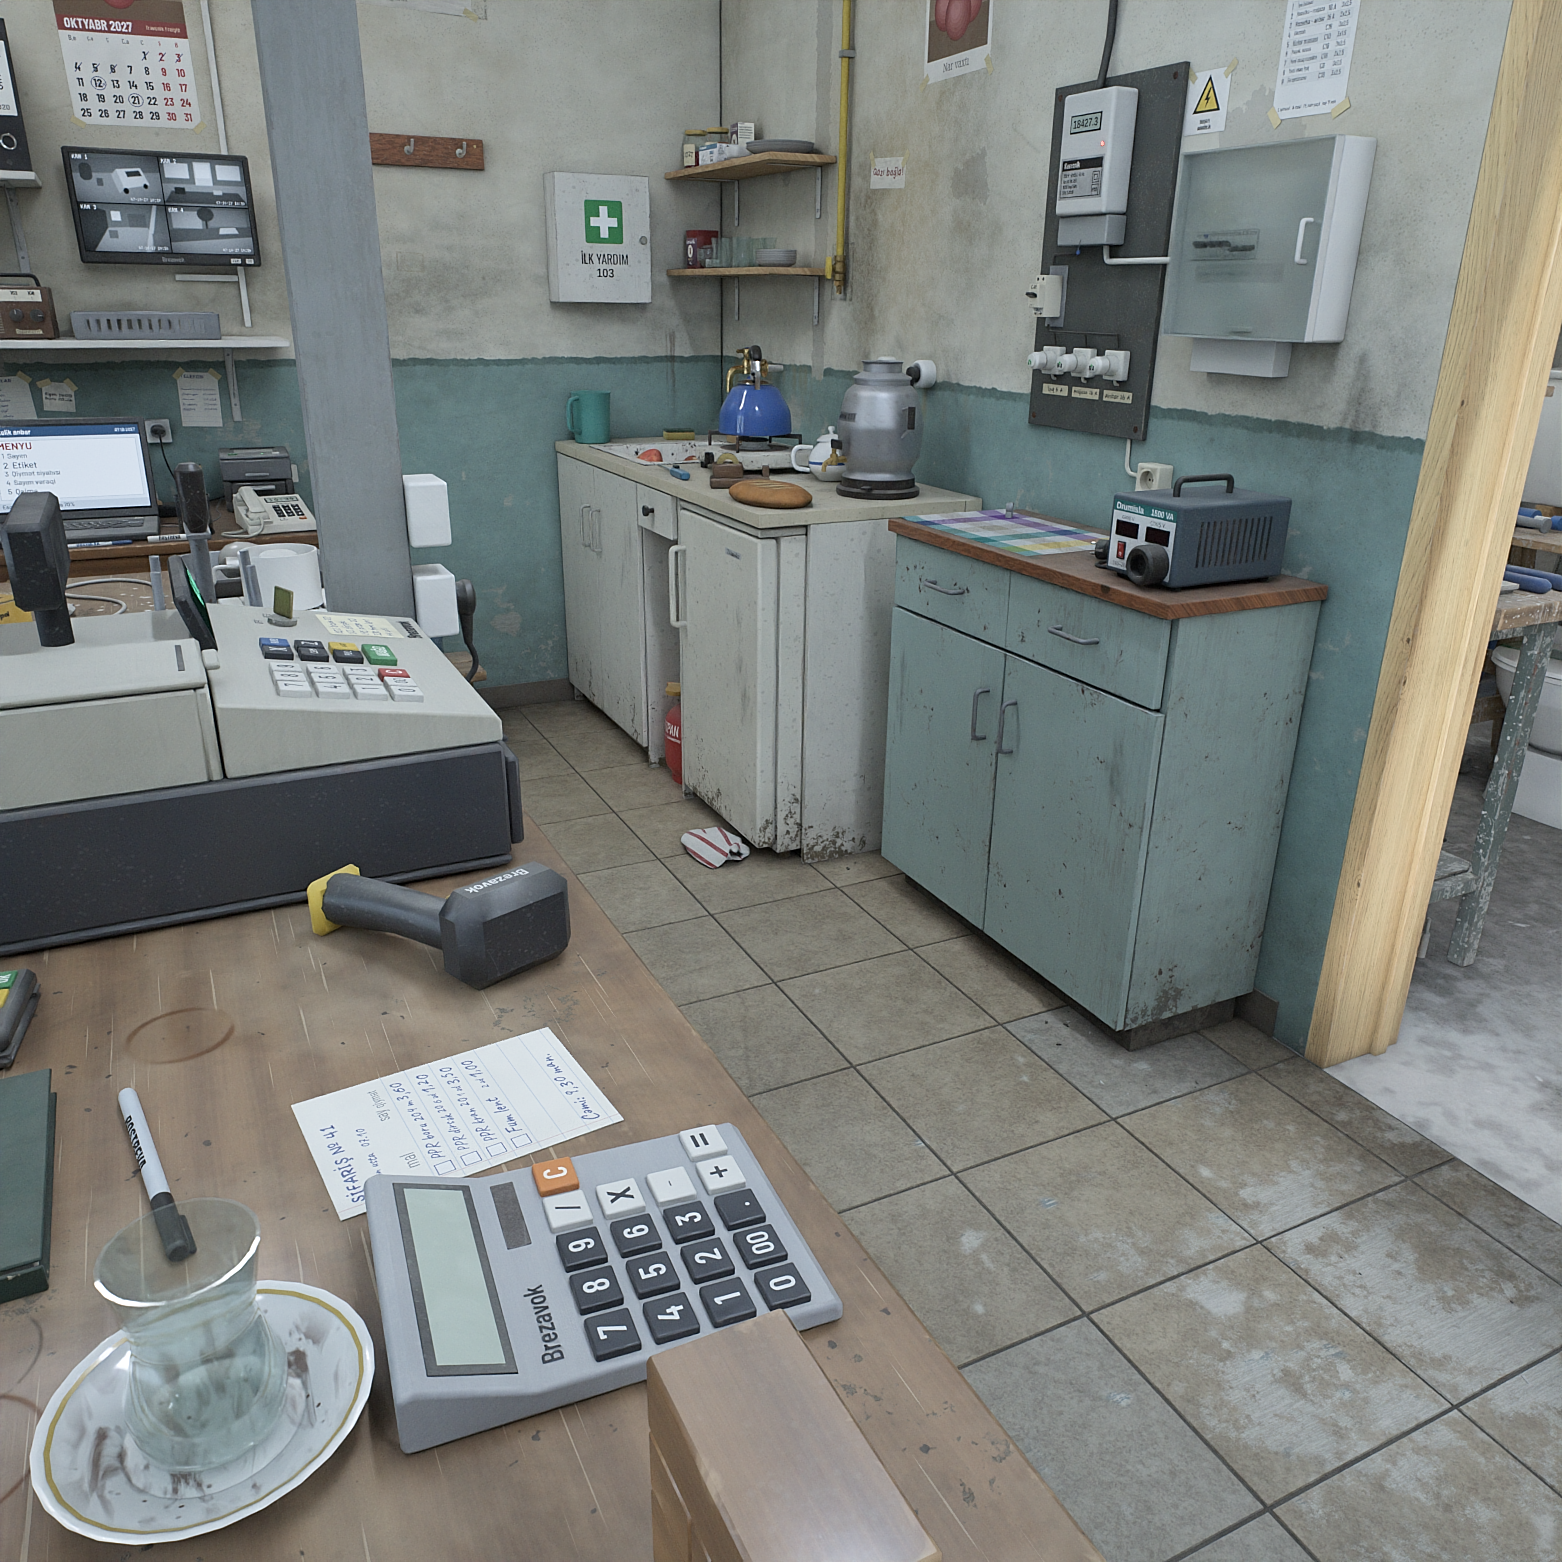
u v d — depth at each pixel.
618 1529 0.443
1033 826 2.412
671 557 3.170
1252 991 2.426
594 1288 0.524
